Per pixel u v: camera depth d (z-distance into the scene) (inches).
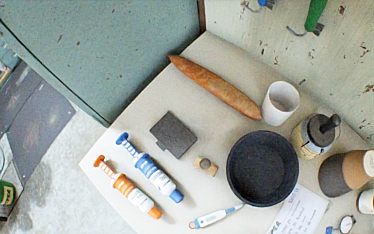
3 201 47.70
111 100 21.24
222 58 22.82
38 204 53.23
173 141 19.11
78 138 61.01
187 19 22.76
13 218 51.37
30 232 48.93
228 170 16.26
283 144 16.79
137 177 18.78
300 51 16.44
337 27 11.16
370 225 12.90
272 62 20.90
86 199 52.89
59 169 57.55
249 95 20.64
